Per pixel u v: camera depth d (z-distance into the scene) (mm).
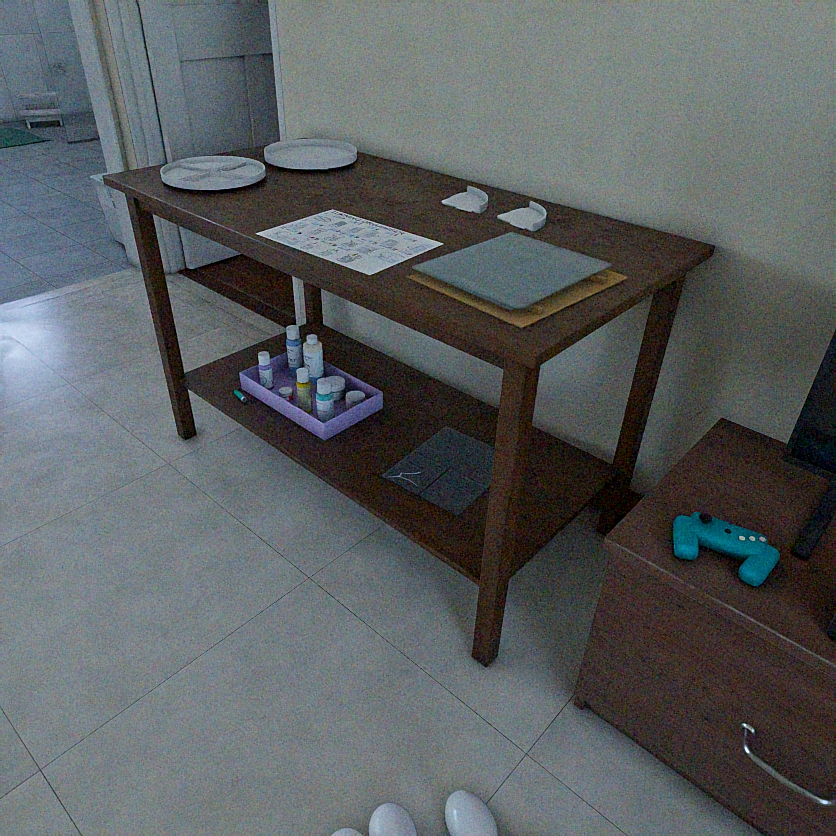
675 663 1033
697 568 963
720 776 1067
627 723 1169
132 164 2704
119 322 2545
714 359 1378
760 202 1199
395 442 1628
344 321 2175
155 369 2268
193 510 1703
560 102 1376
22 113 5107
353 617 1441
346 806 1121
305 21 1759
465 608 1469
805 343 1245
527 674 1337
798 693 902
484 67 1461
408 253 1186
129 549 1587
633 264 1171
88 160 4455
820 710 890
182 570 1538
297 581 1520
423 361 1993
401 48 1588
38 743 1196
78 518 1669
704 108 1199
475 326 959
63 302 2675
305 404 1695
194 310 2646
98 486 1769
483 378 1852
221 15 2619
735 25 1116
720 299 1319
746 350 1325
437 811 1118
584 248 1231
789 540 1015
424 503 1450
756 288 1264
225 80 2751
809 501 1090
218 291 2799
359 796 1135
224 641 1383
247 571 1540
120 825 1088
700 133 1220
